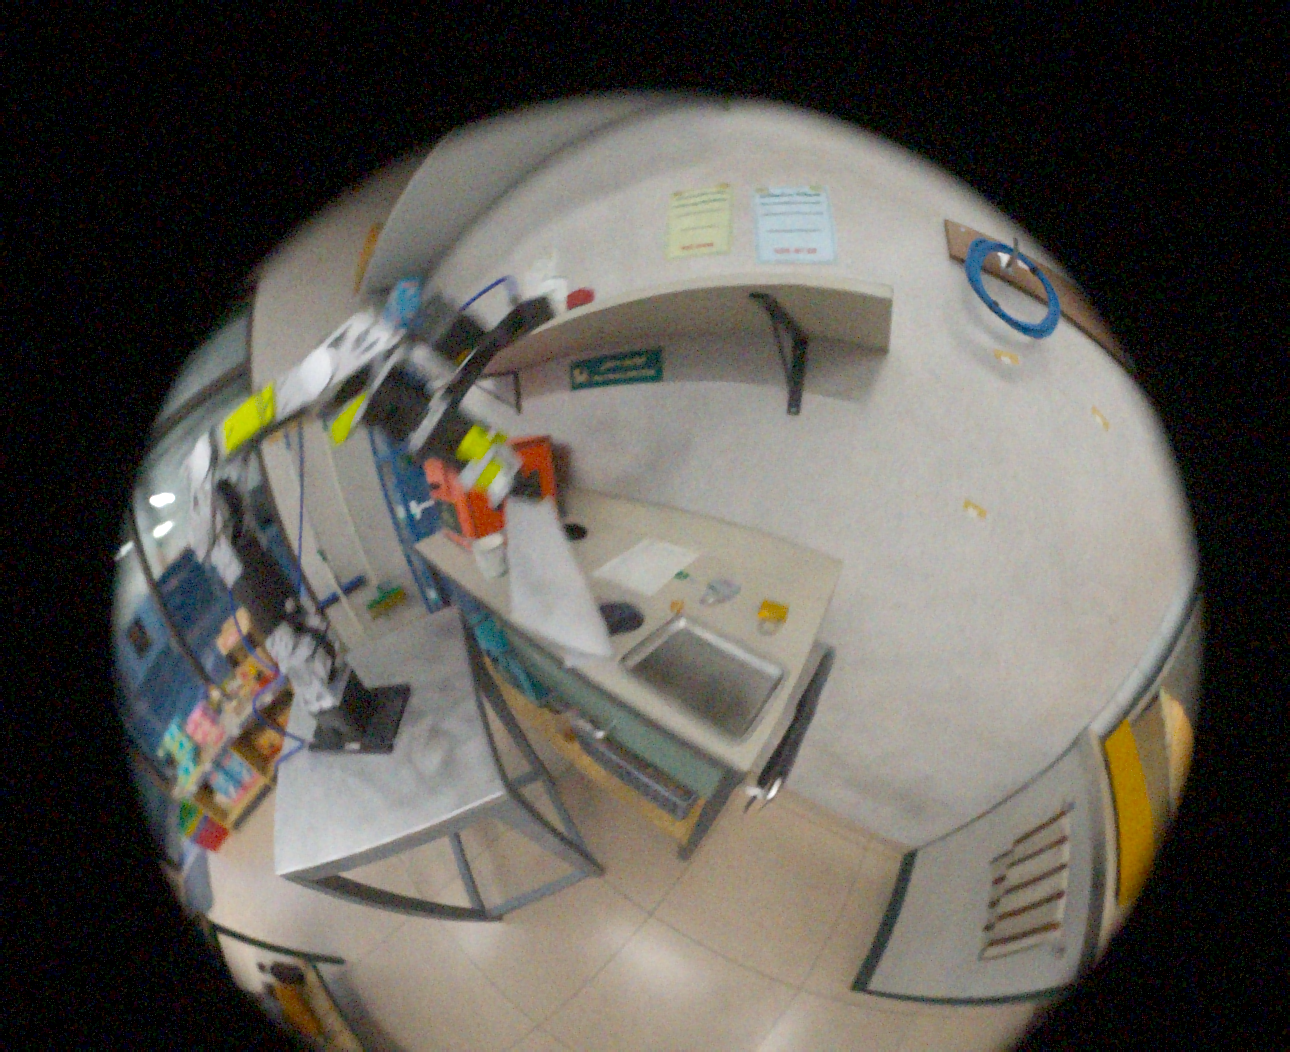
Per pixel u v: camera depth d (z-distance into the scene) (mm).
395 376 136
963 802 545
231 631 510
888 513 420
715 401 489
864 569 503
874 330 203
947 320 154
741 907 770
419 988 378
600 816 1032
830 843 908
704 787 419
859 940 593
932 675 499
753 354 391
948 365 207
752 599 567
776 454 489
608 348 519
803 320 252
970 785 513
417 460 1345
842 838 914
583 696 495
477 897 651
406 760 306
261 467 516
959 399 229
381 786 271
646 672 427
